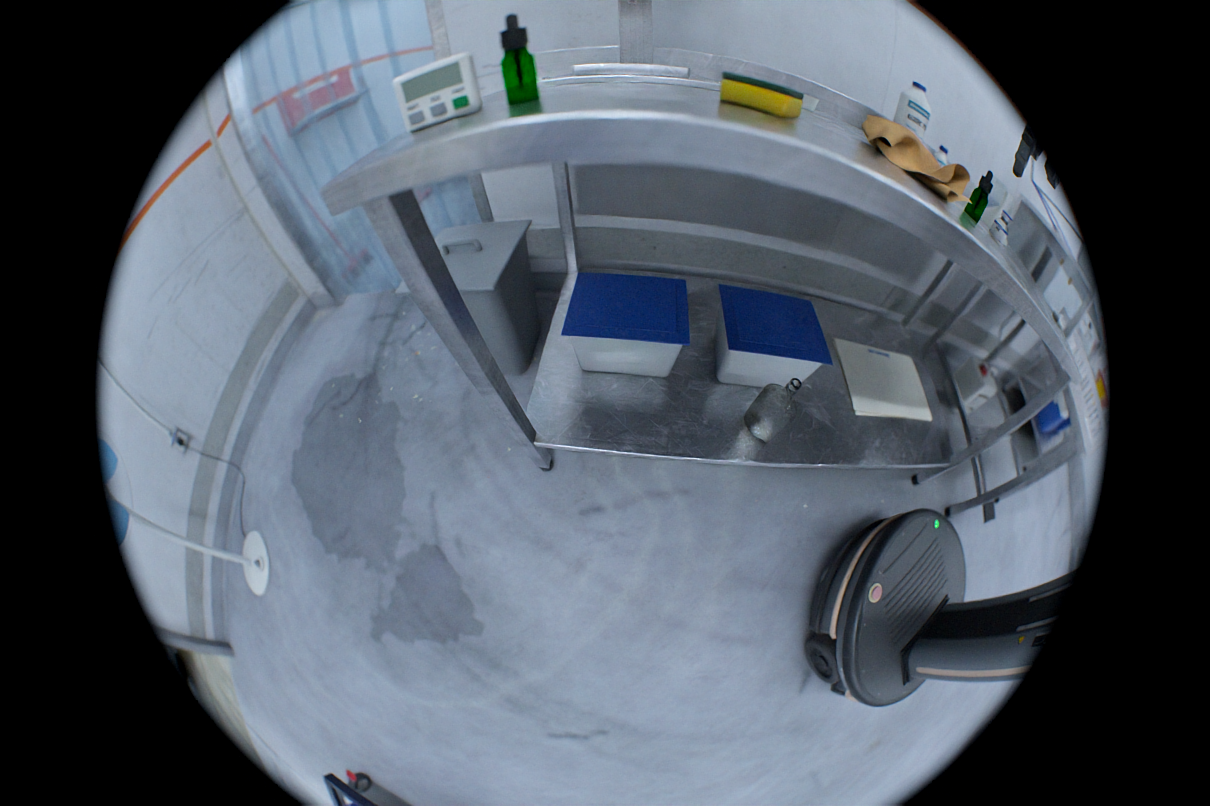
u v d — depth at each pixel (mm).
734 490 847
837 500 795
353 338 1245
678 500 845
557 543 800
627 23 257
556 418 744
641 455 695
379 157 140
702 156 138
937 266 671
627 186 814
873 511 756
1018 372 792
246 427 935
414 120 166
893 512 739
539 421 741
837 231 763
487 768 405
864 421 693
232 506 761
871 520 742
